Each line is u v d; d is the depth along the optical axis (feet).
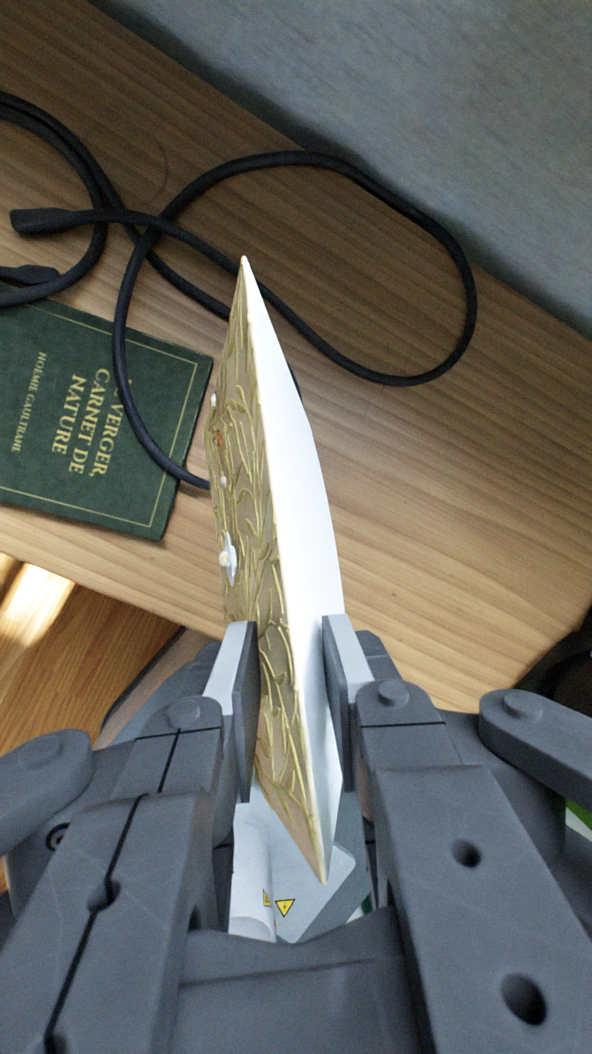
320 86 0.908
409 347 1.069
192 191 0.933
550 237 0.997
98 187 0.906
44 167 0.900
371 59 0.815
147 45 0.922
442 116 0.853
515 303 1.114
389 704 0.201
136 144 0.929
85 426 0.900
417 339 1.072
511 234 1.036
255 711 0.299
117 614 2.661
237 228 0.977
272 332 0.407
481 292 1.095
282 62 0.897
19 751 0.185
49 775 0.169
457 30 0.717
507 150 0.858
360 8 0.749
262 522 0.323
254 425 0.325
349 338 1.040
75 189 0.913
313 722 0.281
